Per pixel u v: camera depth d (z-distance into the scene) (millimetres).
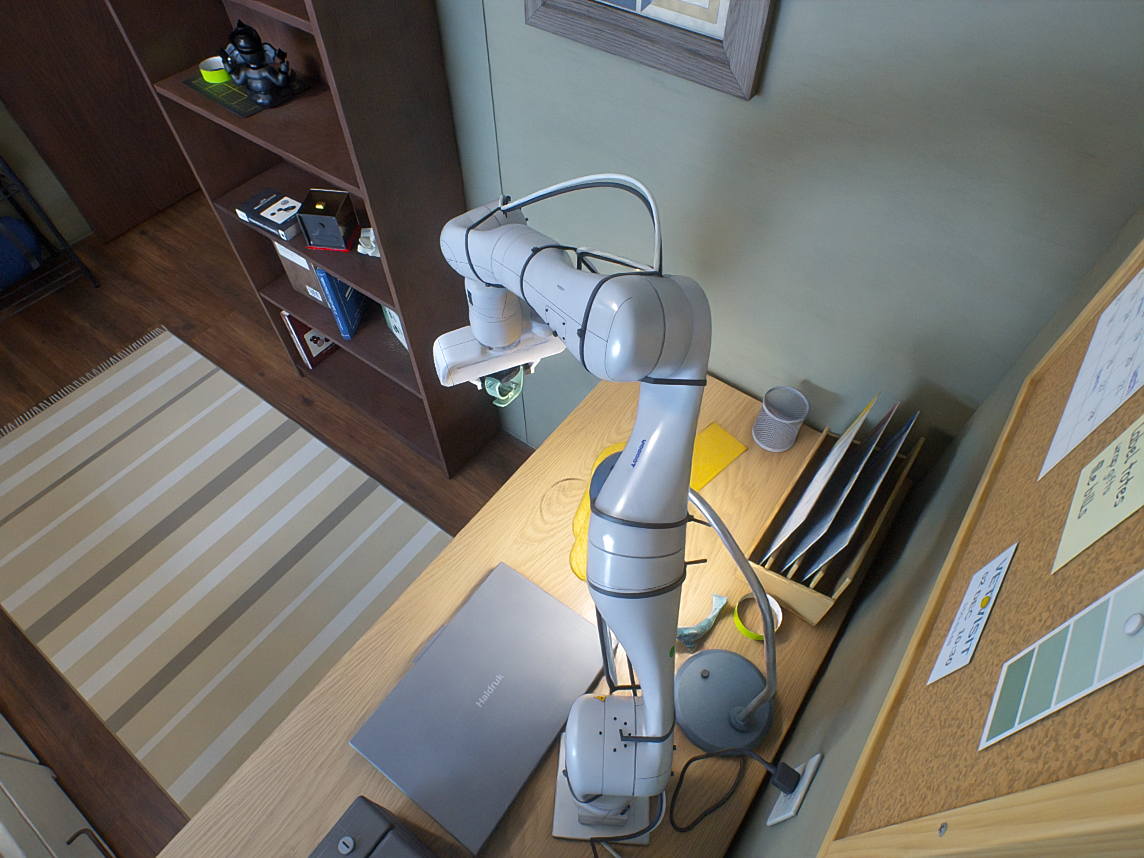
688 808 897
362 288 1545
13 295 2553
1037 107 746
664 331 527
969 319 961
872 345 1092
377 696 980
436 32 1196
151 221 2828
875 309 1044
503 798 877
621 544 576
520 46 1120
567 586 1083
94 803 1545
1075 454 448
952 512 780
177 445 2137
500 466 2104
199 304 2531
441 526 1977
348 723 958
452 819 863
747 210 1065
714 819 889
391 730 926
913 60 788
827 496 1088
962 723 372
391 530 1962
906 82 808
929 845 308
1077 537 364
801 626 1046
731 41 883
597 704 660
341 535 1951
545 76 1130
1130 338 475
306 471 2082
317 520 1980
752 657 1017
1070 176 770
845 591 1081
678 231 1180
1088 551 343
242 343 2412
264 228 1664
